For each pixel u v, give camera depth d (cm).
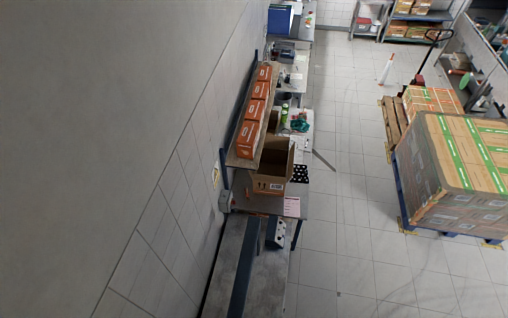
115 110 78.5
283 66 429.6
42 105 55.5
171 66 109.1
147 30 88.7
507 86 353.4
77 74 63.1
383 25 636.0
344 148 415.9
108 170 79.2
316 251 314.2
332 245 318.5
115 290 91.0
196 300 197.6
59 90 58.9
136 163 93.6
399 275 295.9
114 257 88.3
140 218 100.8
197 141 152.3
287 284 291.5
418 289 286.8
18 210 53.6
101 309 84.8
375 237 324.0
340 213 345.1
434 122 322.3
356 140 426.4
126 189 89.8
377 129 441.7
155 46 95.0
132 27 80.8
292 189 269.4
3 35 46.7
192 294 184.9
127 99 83.4
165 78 105.6
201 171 167.2
